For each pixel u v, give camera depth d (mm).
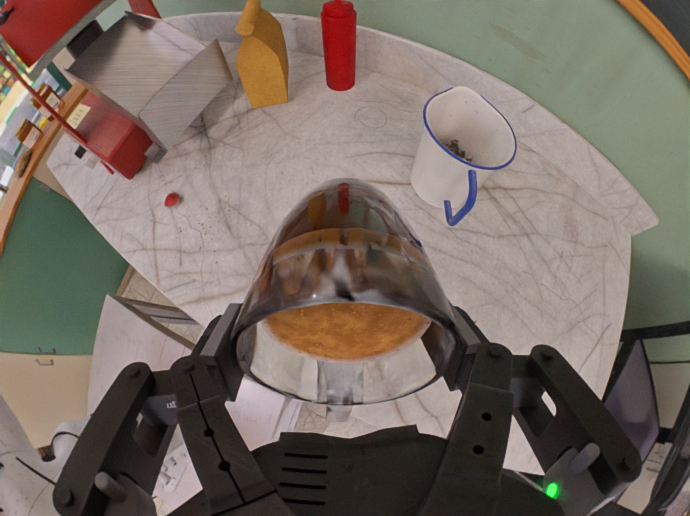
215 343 80
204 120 434
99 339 395
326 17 289
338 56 361
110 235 379
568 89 268
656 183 245
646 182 266
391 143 413
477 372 65
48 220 564
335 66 383
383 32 363
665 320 446
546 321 342
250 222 381
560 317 343
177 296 354
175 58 307
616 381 424
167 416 62
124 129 326
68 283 749
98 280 937
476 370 66
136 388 55
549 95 304
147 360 391
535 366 65
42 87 325
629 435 371
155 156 413
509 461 287
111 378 377
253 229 378
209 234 377
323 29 316
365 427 1031
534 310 347
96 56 223
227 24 441
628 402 407
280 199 389
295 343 117
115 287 1070
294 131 420
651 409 380
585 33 163
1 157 1185
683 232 237
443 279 360
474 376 64
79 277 809
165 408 61
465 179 288
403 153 408
